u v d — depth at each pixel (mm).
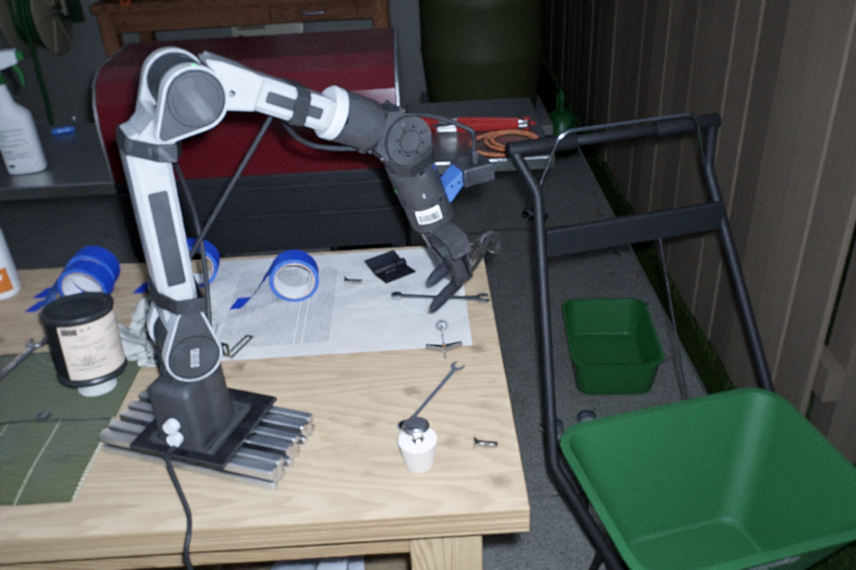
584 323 2593
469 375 1074
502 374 1072
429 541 963
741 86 2114
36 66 3689
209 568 1517
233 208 1688
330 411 1023
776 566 1234
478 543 968
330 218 1709
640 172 3154
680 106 2605
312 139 1614
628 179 3327
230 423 951
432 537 959
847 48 1586
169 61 762
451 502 880
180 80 731
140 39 3943
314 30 4036
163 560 972
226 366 1118
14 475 937
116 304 1276
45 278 1361
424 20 3560
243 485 918
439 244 975
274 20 3465
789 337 1922
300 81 1579
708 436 1474
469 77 3535
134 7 3388
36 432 1004
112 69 1604
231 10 3437
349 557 1524
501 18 3398
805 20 1749
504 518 875
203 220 1685
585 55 4020
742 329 2209
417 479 913
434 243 980
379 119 877
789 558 1214
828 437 1890
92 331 1011
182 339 850
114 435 958
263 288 1296
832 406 1854
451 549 972
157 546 878
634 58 3125
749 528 1474
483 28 3410
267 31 3894
